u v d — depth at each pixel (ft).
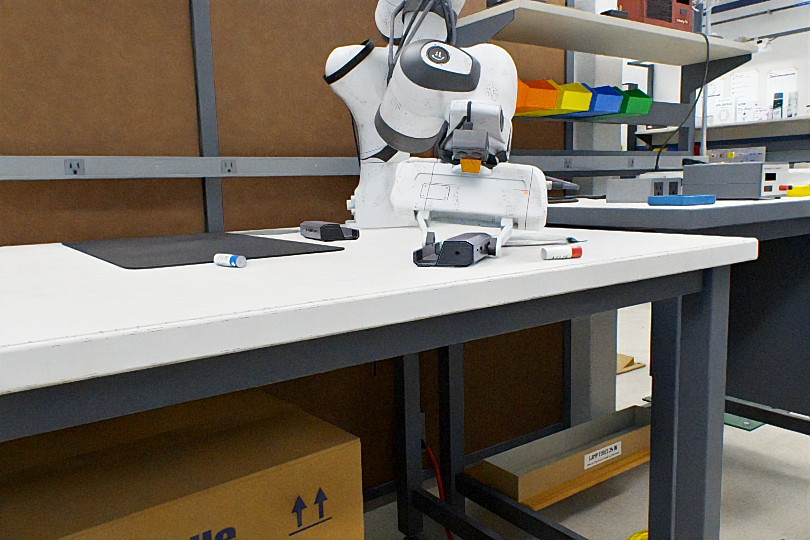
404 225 4.622
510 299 2.197
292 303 1.734
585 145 7.049
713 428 3.276
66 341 1.410
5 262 2.948
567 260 2.499
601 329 7.345
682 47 6.455
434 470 6.285
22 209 4.078
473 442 6.590
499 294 2.165
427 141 3.139
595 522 5.958
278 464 2.432
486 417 6.665
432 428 6.248
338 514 2.625
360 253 2.946
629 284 2.829
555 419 7.312
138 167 4.250
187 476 2.351
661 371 3.940
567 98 5.281
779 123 16.684
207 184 4.711
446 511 5.176
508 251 2.870
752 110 16.957
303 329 1.744
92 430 2.828
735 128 17.689
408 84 2.817
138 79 4.401
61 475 2.390
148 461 2.490
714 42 6.335
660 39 6.048
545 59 6.666
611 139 7.123
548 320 2.541
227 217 4.855
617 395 9.407
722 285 3.194
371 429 5.824
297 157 4.906
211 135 4.694
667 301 3.859
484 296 2.125
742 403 7.411
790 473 6.843
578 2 6.936
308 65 5.123
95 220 4.328
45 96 4.093
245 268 2.509
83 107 4.223
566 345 7.250
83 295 1.959
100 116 4.286
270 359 1.857
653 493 4.077
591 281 2.442
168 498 2.188
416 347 2.166
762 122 16.227
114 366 1.471
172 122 4.557
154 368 1.668
